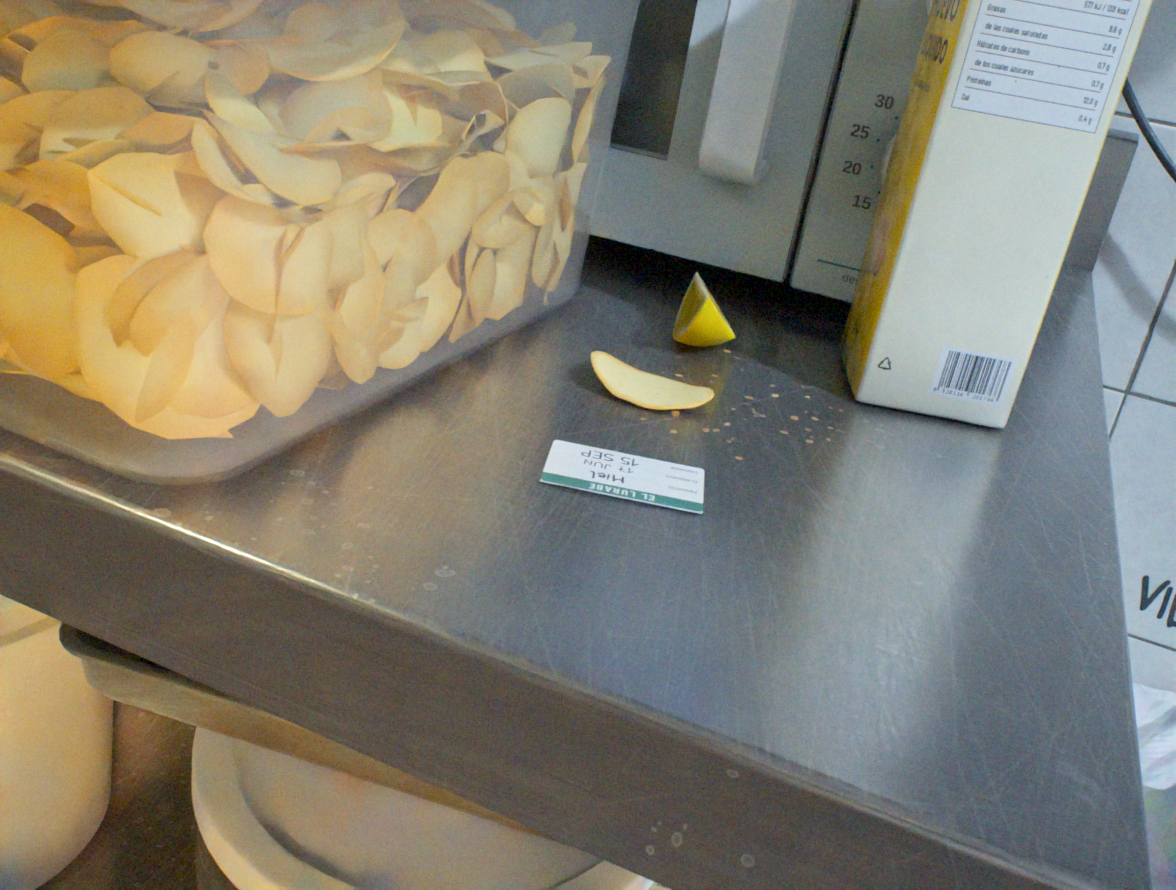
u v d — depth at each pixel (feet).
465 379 1.460
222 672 1.060
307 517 1.080
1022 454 1.540
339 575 0.998
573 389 1.489
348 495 1.132
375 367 1.312
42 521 1.088
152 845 2.251
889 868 0.849
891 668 1.006
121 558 1.062
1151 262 2.755
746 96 1.755
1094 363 2.004
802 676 0.973
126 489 1.073
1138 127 2.672
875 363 1.583
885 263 1.564
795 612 1.067
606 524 1.165
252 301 1.053
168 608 1.060
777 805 0.869
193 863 2.227
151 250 1.004
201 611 1.044
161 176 1.025
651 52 1.952
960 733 0.935
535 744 0.942
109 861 2.198
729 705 0.918
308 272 1.110
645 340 1.719
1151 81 2.632
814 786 0.853
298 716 1.040
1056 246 1.493
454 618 0.967
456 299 1.422
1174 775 3.013
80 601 1.105
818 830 0.862
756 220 1.932
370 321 1.247
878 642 1.042
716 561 1.132
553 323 1.721
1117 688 1.037
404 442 1.262
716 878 0.914
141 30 1.292
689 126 1.919
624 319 1.796
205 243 1.011
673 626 1.011
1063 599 1.178
